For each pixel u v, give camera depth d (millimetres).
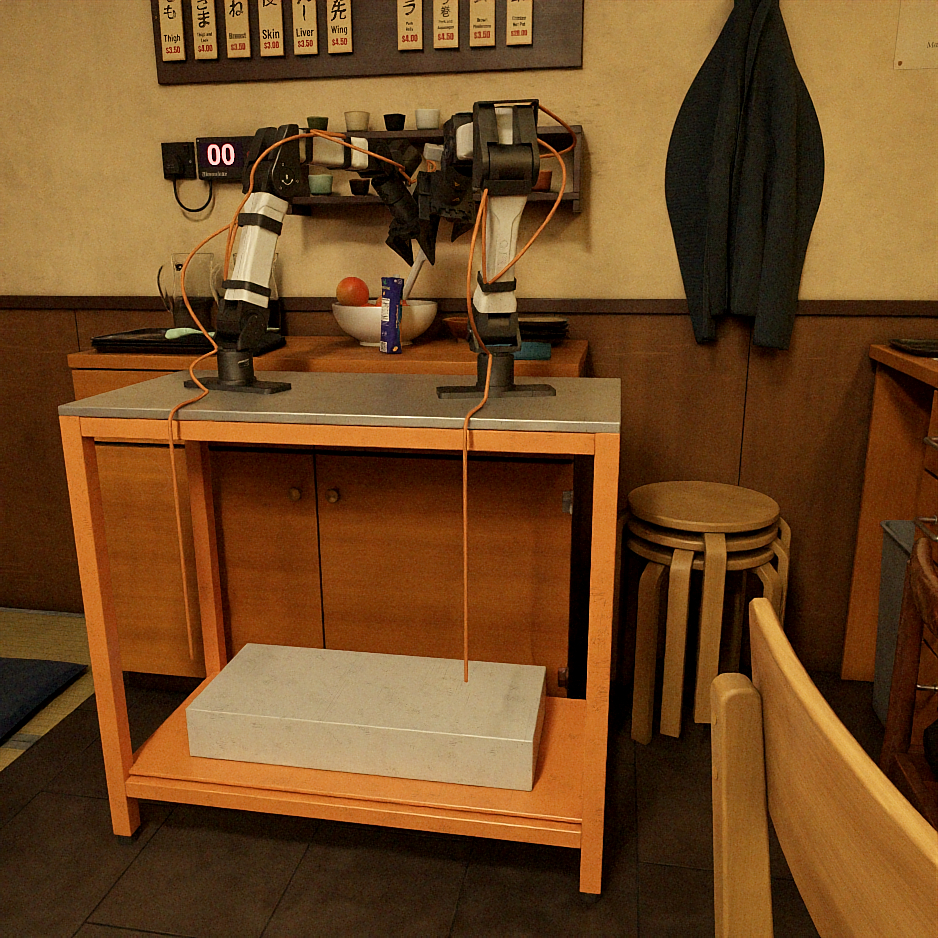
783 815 562
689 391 2083
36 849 1566
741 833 622
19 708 1962
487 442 1258
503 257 1352
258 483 1857
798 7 1835
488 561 1807
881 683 1953
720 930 655
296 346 1982
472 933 1369
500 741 1468
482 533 1793
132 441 1886
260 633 1953
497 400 1395
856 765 424
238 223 1506
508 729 1493
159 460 1886
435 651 1884
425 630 1875
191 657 1406
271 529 1880
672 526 1764
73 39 2133
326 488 1831
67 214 2254
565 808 1440
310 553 1878
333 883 1478
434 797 1470
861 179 1898
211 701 1590
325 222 2137
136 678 2132
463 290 2119
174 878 1492
